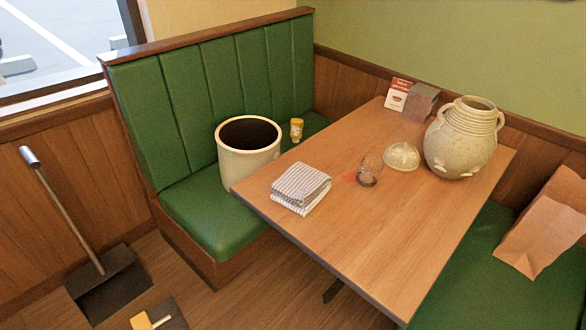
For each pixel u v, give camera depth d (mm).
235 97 1591
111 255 1597
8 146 1144
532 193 1452
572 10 1099
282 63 1745
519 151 1407
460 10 1316
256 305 1561
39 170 1084
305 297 1605
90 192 1462
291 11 1688
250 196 1101
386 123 1506
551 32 1160
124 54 1152
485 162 1106
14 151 1165
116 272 1528
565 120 1250
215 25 1532
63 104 1212
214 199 1462
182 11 1379
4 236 1282
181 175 1524
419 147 1371
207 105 1486
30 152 1015
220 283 1490
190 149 1507
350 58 1757
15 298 1442
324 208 1076
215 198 1467
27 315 1476
